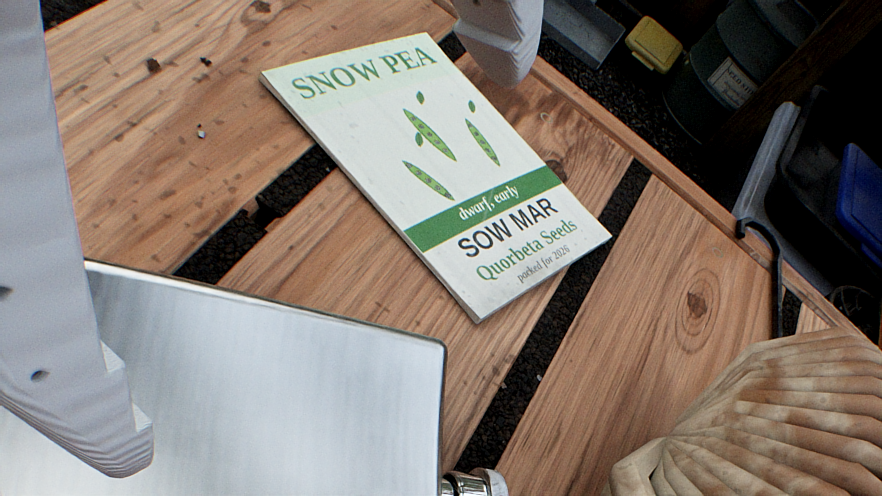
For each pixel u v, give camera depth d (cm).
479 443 22.8
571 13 190.8
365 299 22.5
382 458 18.2
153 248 19.5
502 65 9.8
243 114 22.7
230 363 16.8
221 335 16.8
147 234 19.5
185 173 20.8
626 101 187.6
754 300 33.6
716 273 32.8
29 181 5.4
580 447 24.8
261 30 24.5
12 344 6.2
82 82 20.0
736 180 162.3
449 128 26.9
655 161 33.8
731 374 24.4
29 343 6.3
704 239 33.4
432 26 29.4
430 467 18.8
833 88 211.6
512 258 26.0
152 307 16.1
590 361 26.6
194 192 20.8
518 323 25.4
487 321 24.7
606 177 31.2
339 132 24.1
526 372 24.8
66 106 19.5
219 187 21.3
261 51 24.1
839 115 152.9
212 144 21.7
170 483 15.3
